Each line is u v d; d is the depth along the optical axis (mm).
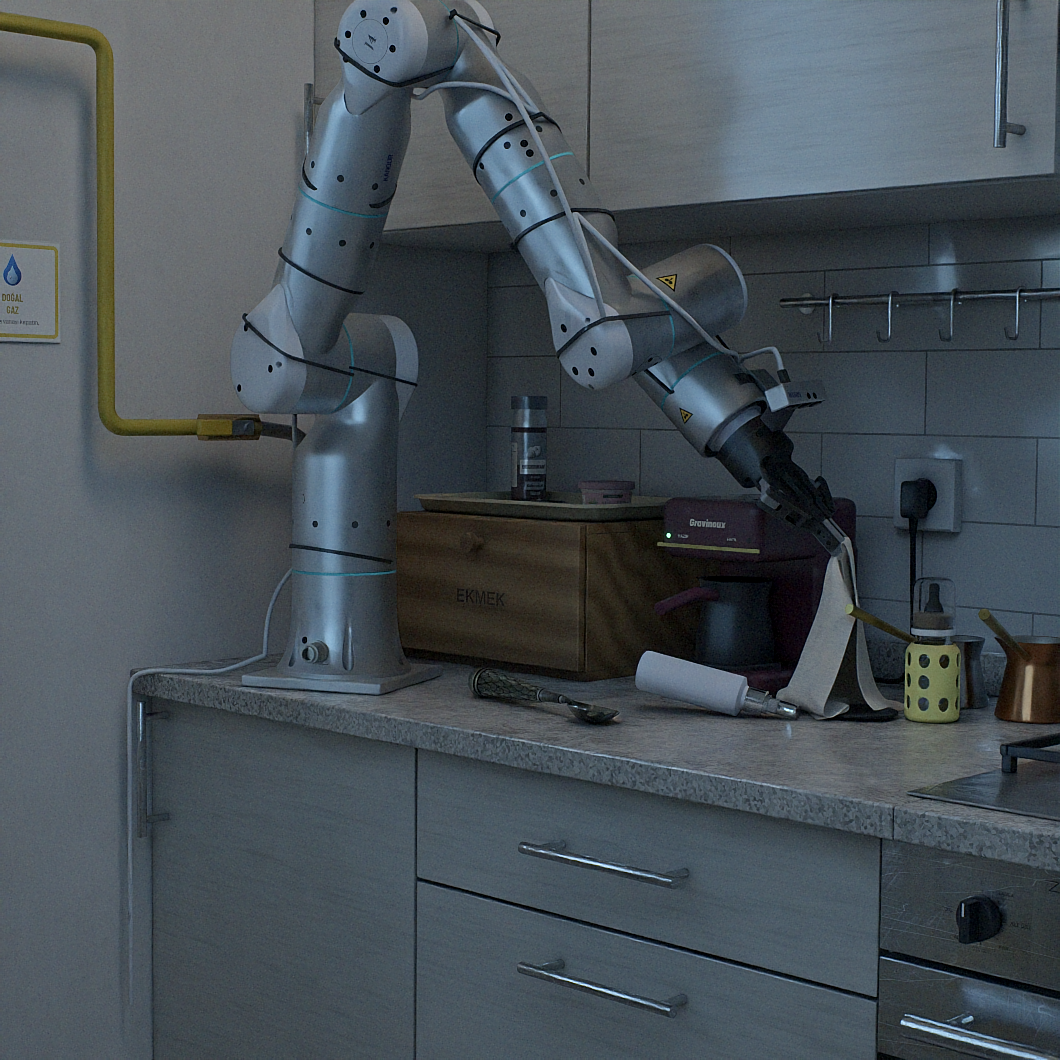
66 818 2377
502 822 2012
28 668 2329
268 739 2285
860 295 2333
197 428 2384
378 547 2285
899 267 2334
